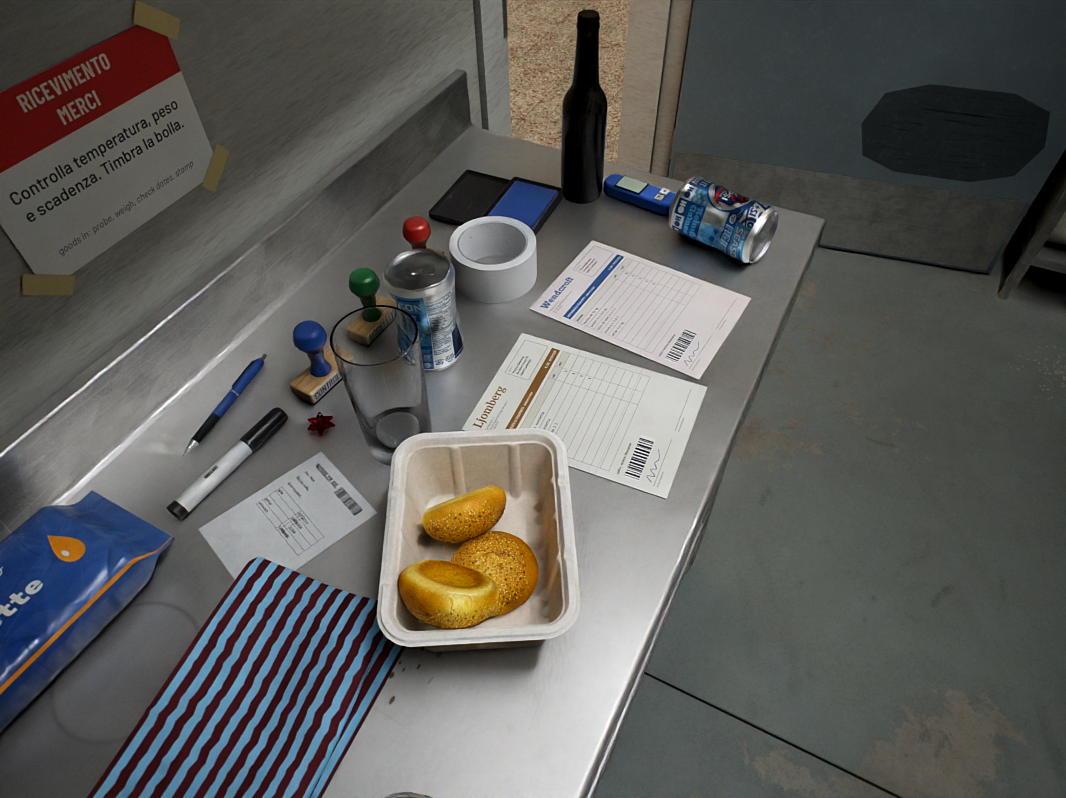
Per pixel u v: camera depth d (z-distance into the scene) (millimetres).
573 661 572
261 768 514
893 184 2109
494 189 983
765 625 1527
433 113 998
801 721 1404
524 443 631
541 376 766
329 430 723
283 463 698
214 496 674
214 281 749
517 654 576
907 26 1810
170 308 721
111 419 694
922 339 2064
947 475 1767
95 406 673
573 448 705
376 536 646
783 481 1759
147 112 659
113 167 648
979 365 1998
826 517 1694
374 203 947
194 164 722
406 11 934
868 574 1601
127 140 651
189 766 515
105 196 650
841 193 2173
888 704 1424
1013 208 2062
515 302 842
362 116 927
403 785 517
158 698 536
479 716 546
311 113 844
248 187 797
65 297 651
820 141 2079
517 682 562
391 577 545
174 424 729
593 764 525
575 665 570
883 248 2265
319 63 829
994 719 1406
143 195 684
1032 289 2195
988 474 1768
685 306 834
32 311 629
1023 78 1822
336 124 889
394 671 569
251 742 527
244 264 778
